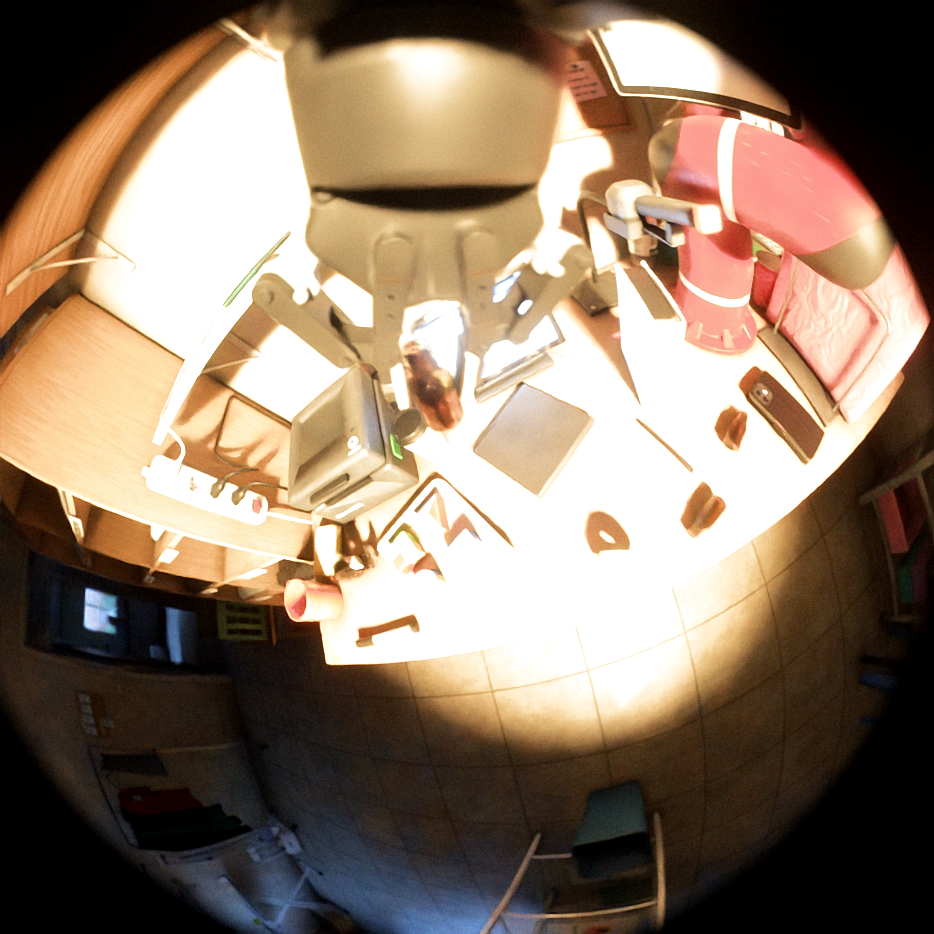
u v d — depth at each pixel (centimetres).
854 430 12.9
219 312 41.2
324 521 61.6
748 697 43.5
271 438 65.4
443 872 50.3
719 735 42.8
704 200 12.3
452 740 93.8
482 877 42.8
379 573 49.7
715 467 28.9
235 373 55.2
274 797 112.7
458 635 39.1
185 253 27.6
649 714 64.2
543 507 40.2
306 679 142.1
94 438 23.5
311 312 9.1
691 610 72.9
